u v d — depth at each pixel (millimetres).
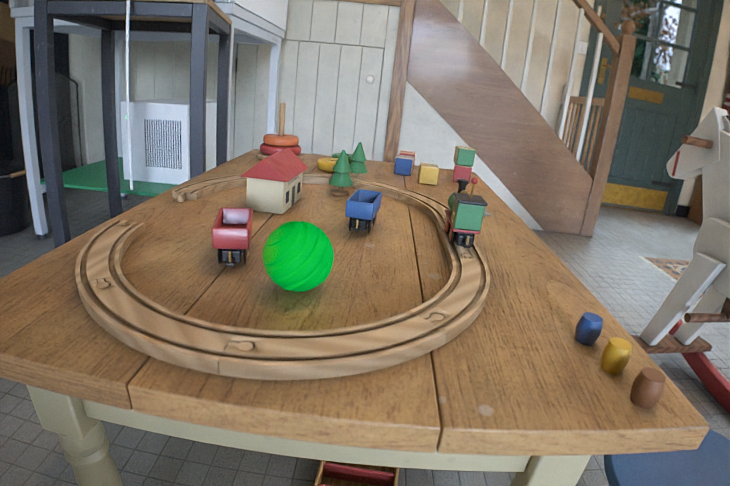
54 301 295
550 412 251
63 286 319
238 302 341
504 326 353
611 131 2041
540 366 300
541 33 2672
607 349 296
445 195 795
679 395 270
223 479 625
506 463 325
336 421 231
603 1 2581
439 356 302
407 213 650
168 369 249
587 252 1966
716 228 826
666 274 1777
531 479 317
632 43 1889
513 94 2005
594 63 1944
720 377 928
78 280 311
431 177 863
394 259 470
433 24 1901
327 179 769
